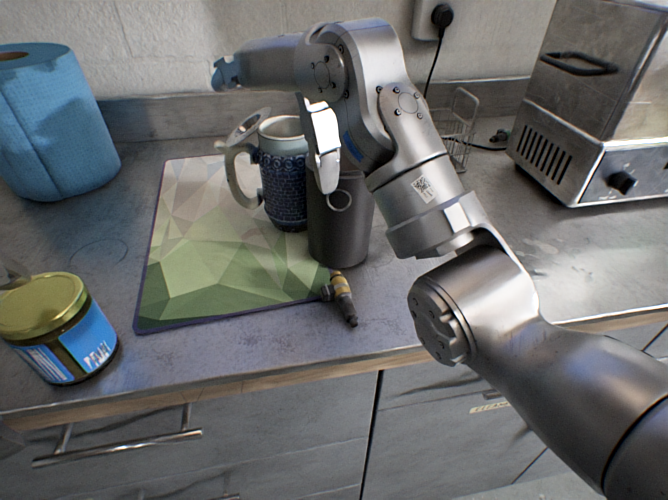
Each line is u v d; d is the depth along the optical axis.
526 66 0.853
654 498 0.132
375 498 0.836
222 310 0.429
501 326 0.216
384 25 0.240
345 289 0.429
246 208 0.538
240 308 0.432
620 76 0.465
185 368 0.375
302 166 0.465
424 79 0.828
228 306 0.434
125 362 0.380
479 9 0.755
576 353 0.175
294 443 0.555
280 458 0.583
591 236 0.545
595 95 0.504
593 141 0.516
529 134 0.641
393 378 0.479
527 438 0.755
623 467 0.142
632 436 0.143
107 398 0.355
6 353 0.387
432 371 0.487
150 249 0.511
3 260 0.271
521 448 0.793
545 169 0.613
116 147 0.760
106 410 0.369
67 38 0.660
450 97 0.845
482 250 0.242
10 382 0.363
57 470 0.473
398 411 0.550
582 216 0.584
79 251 0.512
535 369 0.185
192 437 0.393
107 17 0.651
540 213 0.589
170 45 0.696
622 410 0.149
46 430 0.408
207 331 0.410
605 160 0.522
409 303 0.259
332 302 0.444
